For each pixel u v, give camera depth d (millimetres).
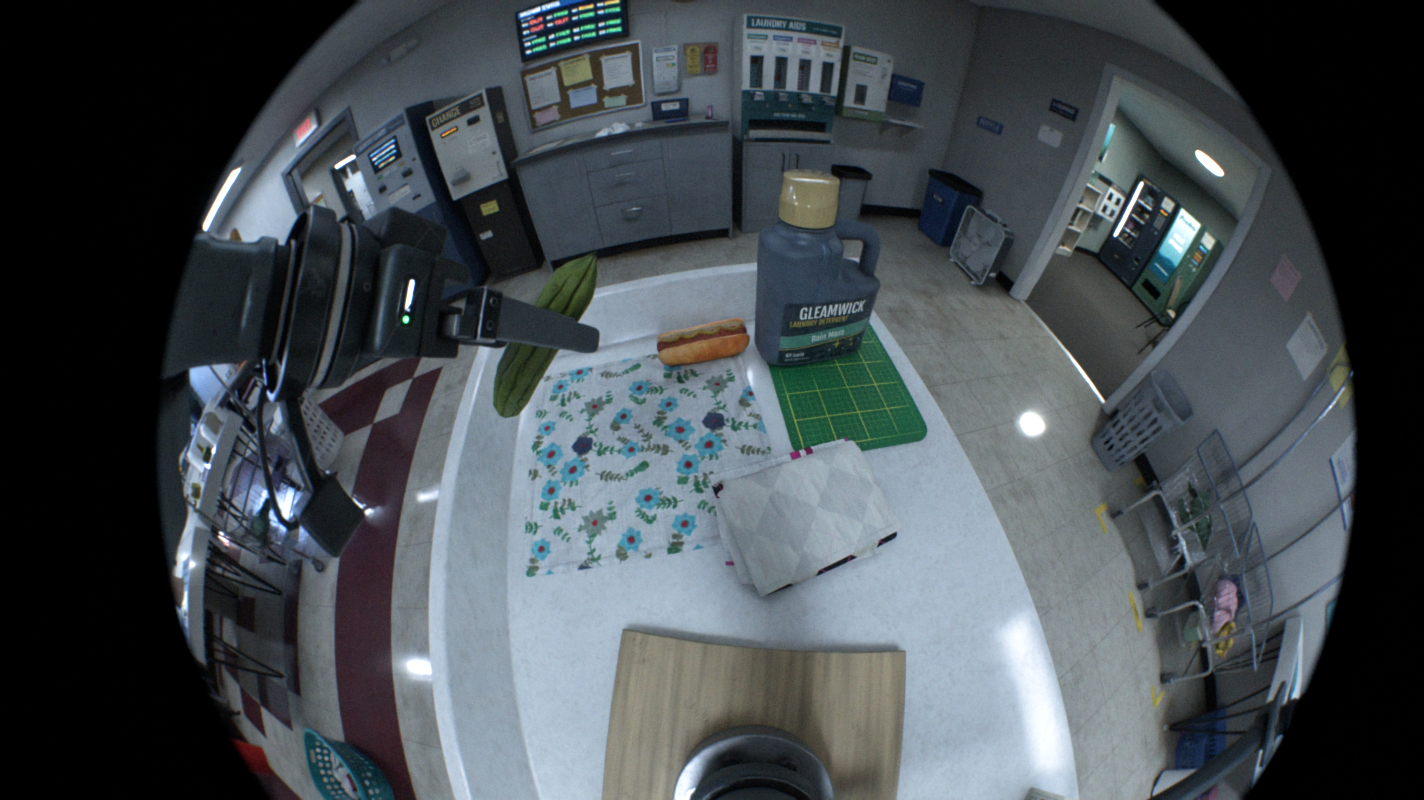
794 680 316
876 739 279
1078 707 822
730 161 1859
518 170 1459
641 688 304
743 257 2242
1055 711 280
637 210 2001
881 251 2414
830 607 374
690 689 307
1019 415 1600
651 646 329
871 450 485
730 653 329
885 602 377
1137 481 1397
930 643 349
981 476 1399
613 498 434
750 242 2372
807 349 520
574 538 403
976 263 2243
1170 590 1015
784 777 194
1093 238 3227
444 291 1935
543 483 440
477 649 282
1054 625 1033
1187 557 763
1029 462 1445
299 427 52
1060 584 1123
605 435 484
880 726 287
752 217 2356
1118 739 671
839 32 1187
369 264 60
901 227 2742
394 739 623
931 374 1710
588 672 322
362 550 1045
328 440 1220
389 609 937
